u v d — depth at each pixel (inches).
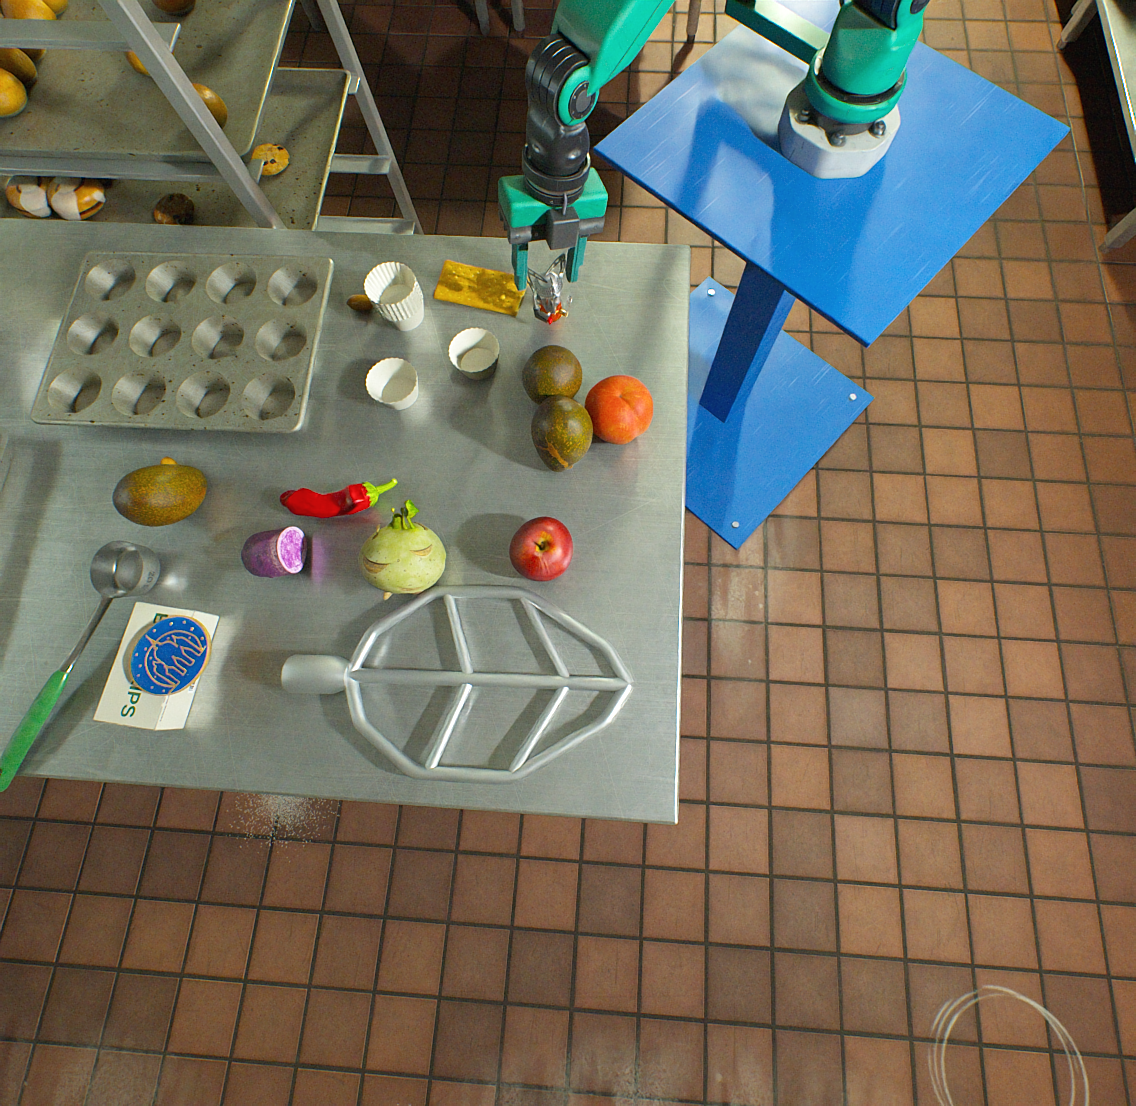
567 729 25.34
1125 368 69.05
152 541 28.04
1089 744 57.80
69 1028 52.85
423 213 77.20
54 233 33.20
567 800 24.56
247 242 32.78
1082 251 73.66
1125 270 72.79
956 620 61.37
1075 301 71.77
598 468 28.65
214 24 39.13
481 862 55.91
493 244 32.43
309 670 24.56
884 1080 50.67
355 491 27.16
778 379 68.87
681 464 28.63
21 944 54.74
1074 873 54.74
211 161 35.72
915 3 27.61
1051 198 75.99
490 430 29.32
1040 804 56.41
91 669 26.43
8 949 54.64
